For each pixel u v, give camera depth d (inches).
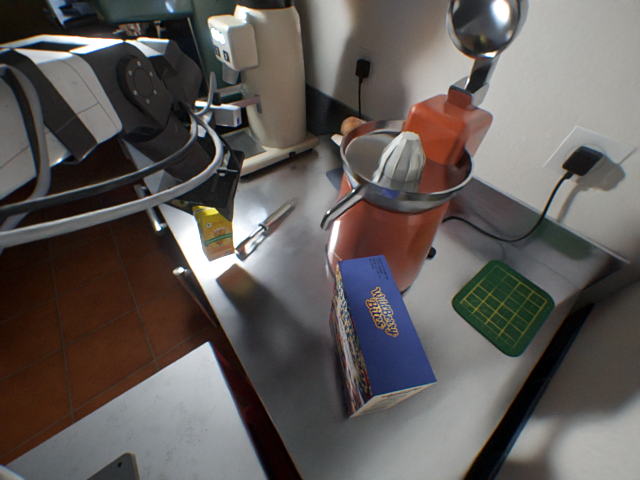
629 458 8.79
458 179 13.75
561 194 19.12
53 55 6.66
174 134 11.04
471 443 14.00
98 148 92.46
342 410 14.78
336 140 23.77
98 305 54.53
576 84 15.96
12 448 39.39
